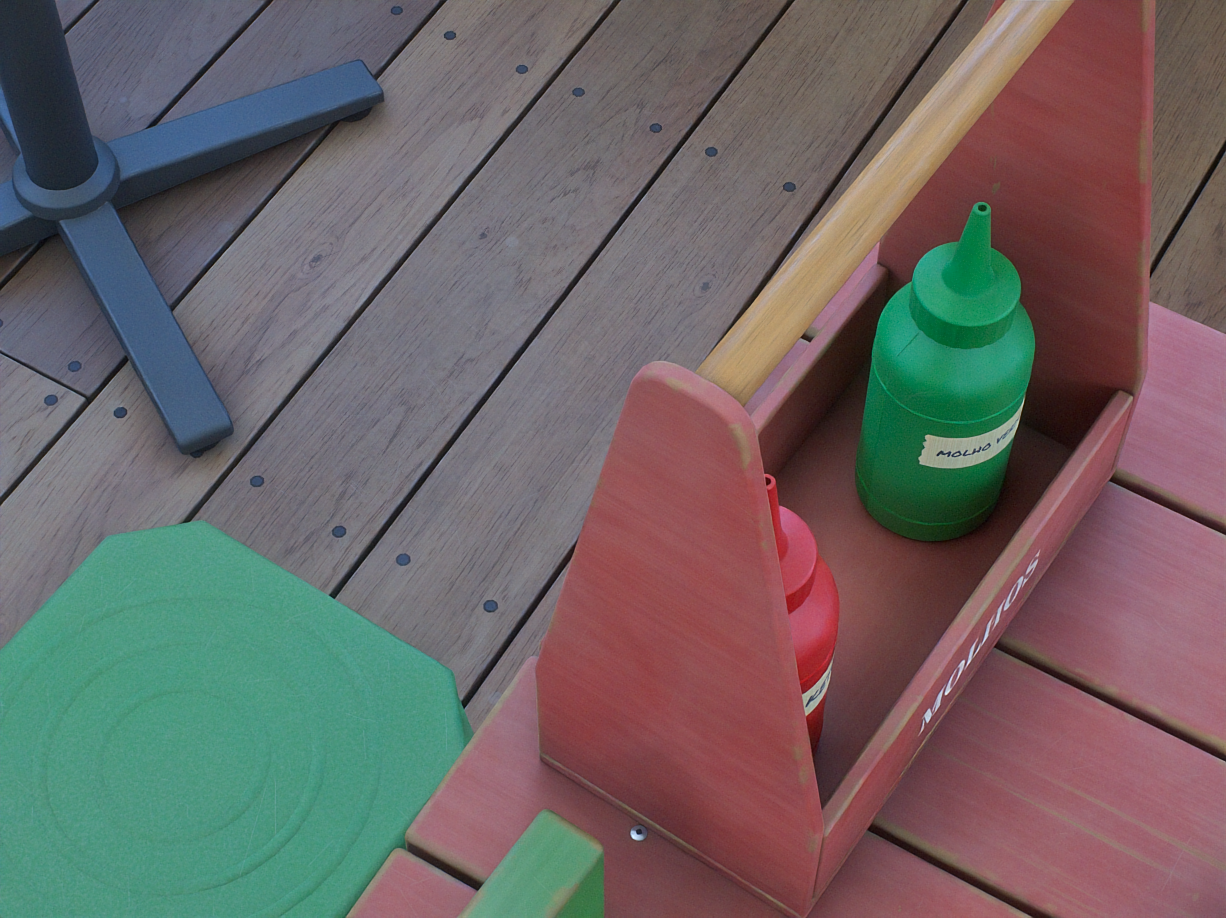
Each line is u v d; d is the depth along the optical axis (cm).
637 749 87.2
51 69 187.6
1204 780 93.4
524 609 183.7
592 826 92.3
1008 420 92.5
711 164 209.2
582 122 212.1
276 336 198.6
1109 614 97.7
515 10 219.9
